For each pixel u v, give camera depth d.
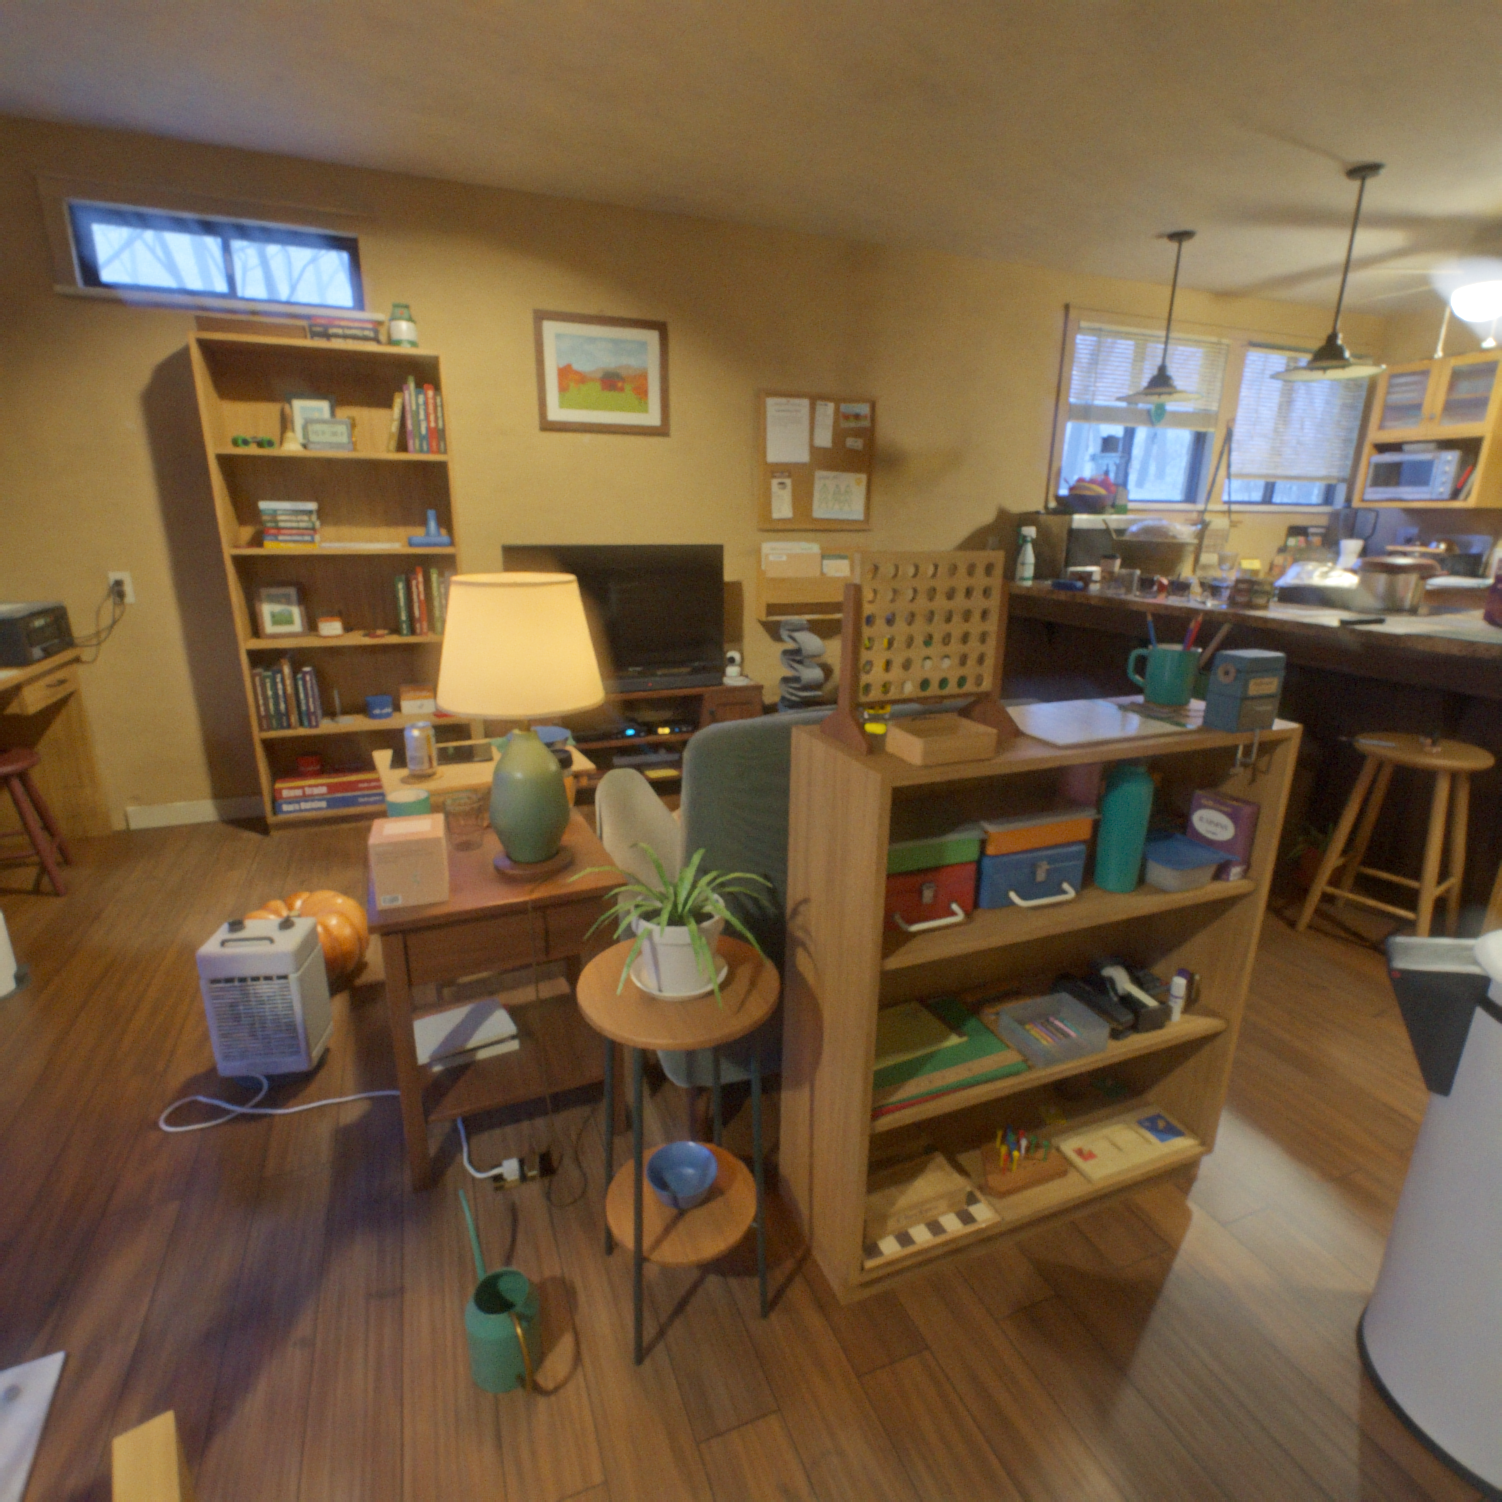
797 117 2.598
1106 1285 1.397
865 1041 1.189
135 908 2.660
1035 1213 1.447
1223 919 1.515
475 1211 1.528
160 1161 1.636
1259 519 5.143
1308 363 3.132
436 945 1.459
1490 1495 1.096
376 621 3.429
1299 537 5.309
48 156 2.707
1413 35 2.118
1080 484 4.185
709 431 3.741
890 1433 1.168
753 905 1.478
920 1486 1.105
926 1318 1.335
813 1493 1.095
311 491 3.220
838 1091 1.288
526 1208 1.536
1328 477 5.251
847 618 1.175
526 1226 1.498
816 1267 1.423
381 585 3.400
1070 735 1.258
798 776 1.316
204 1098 1.798
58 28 2.161
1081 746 1.223
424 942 1.449
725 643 4.045
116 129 2.739
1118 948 1.743
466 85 2.426
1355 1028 2.111
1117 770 1.359
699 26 2.117
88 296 2.822
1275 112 2.528
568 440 3.530
